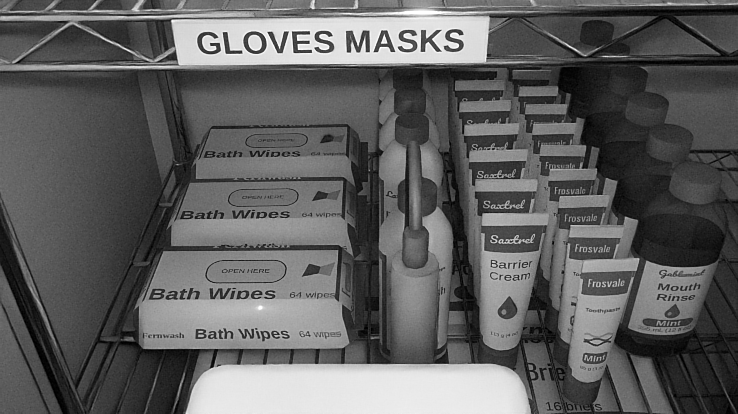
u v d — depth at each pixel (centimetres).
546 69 88.0
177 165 93.5
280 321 62.8
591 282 53.9
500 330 60.6
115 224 81.2
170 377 101.8
